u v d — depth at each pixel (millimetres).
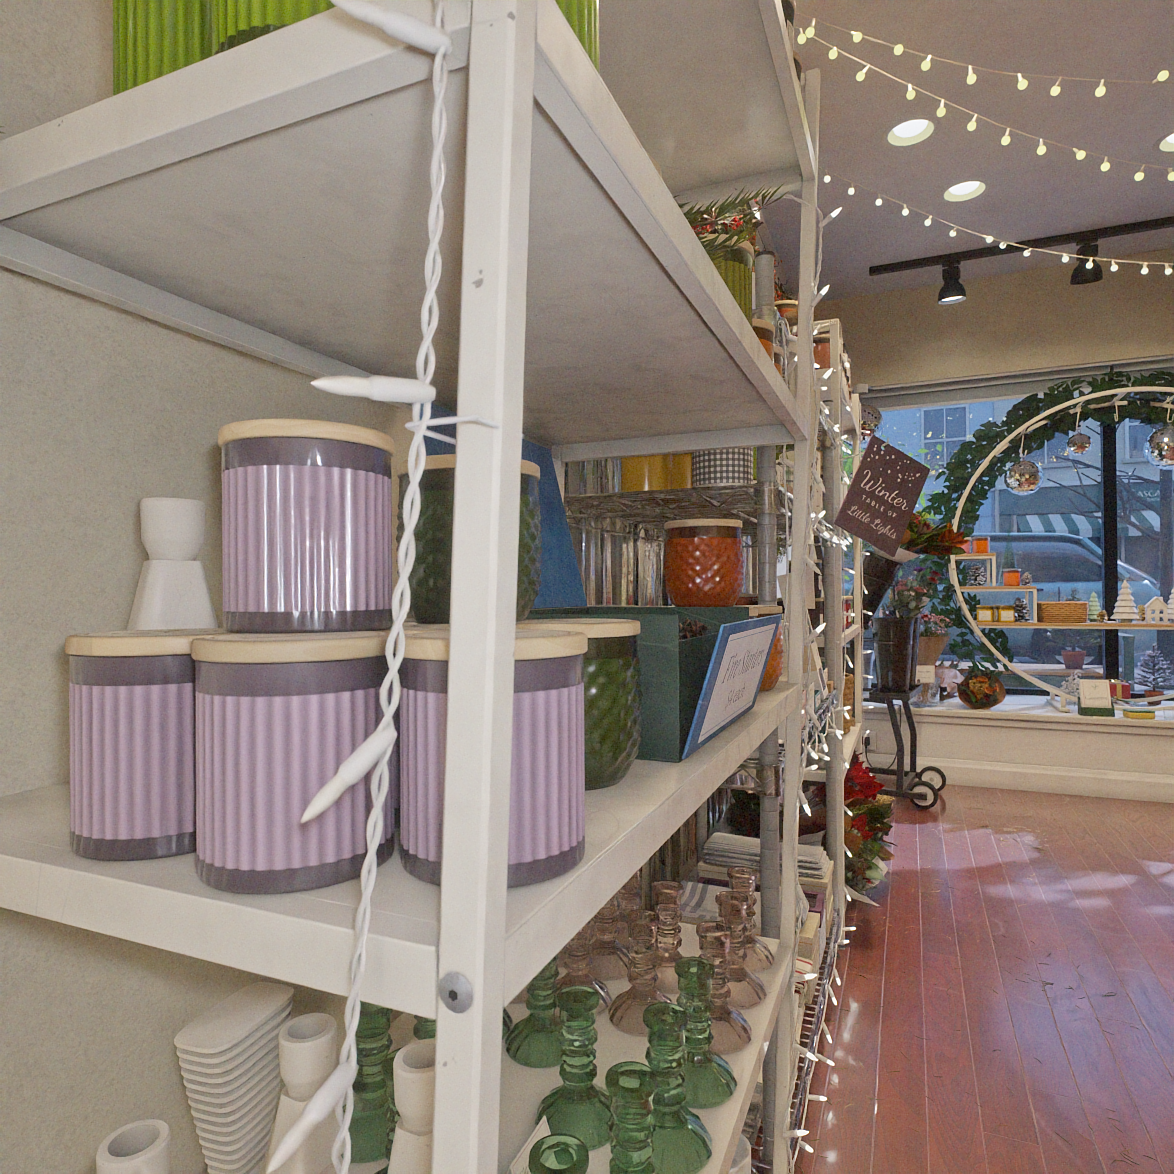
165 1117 603
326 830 295
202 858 300
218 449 655
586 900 317
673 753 509
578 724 318
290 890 289
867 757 3469
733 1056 717
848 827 1900
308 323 585
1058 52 2207
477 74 245
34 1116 513
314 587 343
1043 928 1919
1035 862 2382
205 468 643
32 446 516
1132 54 2218
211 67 296
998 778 3271
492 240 242
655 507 1252
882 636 3035
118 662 325
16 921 504
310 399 757
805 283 947
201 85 298
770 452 999
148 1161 395
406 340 626
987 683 3365
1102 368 3634
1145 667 3503
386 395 226
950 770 3346
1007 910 2028
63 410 535
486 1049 242
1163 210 3136
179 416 620
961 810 2949
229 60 292
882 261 3602
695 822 2032
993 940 1854
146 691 328
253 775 288
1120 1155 1149
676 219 410
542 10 261
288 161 366
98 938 555
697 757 524
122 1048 571
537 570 463
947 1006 1563
